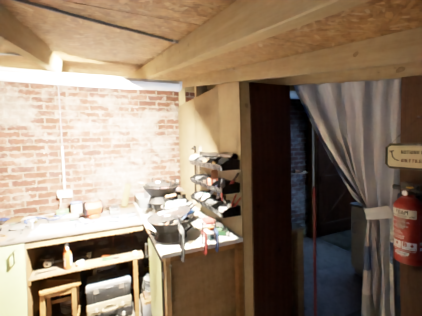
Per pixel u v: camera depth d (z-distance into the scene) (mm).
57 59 1631
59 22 887
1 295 1954
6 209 2600
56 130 2750
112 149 2984
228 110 1980
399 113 1252
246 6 572
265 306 1974
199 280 1797
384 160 1334
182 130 3142
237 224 1929
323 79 1609
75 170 2834
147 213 2588
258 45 1092
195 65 1813
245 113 1841
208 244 1748
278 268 2013
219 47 711
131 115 3054
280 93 1961
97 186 2929
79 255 2439
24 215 2658
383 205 1335
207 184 2030
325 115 1698
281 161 1987
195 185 2723
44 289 2149
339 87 1598
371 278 1391
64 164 2789
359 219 2909
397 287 1287
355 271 3059
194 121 2720
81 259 2363
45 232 2135
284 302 2050
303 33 879
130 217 2511
